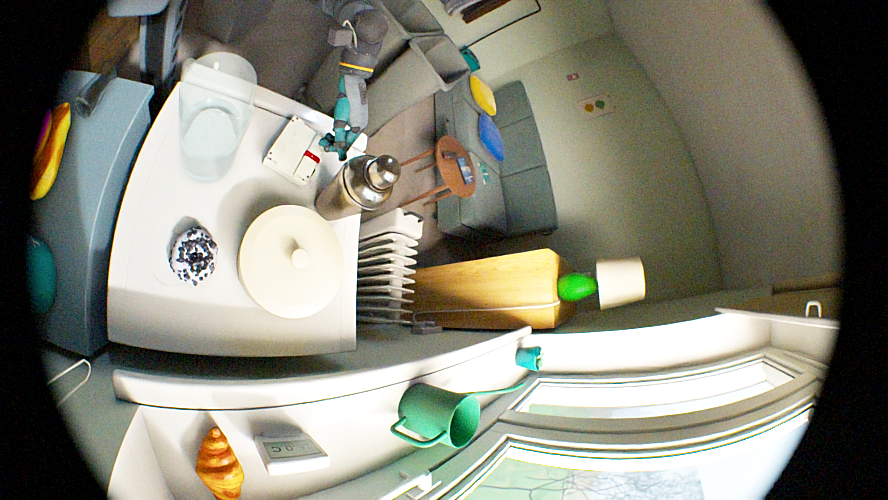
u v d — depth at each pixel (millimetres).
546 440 376
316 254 349
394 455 339
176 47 282
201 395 157
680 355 495
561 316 1042
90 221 87
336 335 427
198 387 158
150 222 191
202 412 149
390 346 770
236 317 291
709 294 1016
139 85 126
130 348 185
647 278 1535
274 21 1016
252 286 267
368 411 328
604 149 1911
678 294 1317
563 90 2246
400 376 394
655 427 268
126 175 175
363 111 357
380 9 666
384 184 337
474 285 1196
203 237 247
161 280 200
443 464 336
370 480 269
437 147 1425
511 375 735
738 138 536
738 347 326
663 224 1485
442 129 2183
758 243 527
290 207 328
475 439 430
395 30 735
